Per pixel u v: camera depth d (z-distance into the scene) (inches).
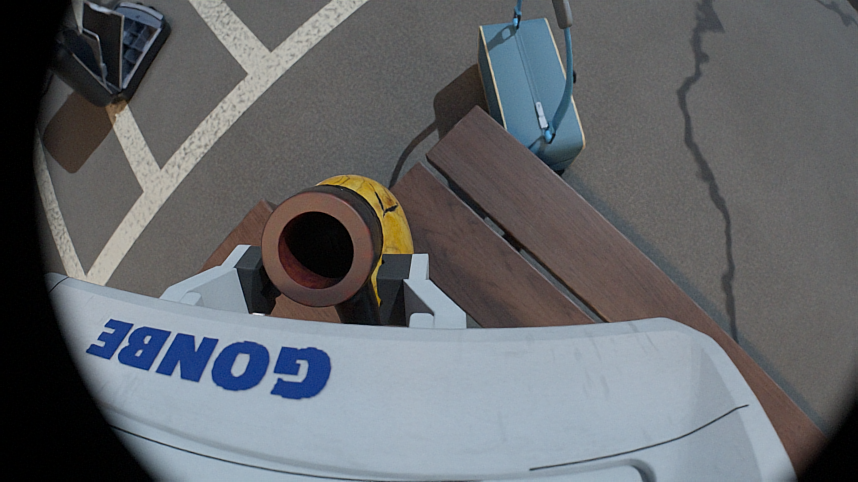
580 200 26.97
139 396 2.15
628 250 26.13
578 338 3.32
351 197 4.71
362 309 5.59
